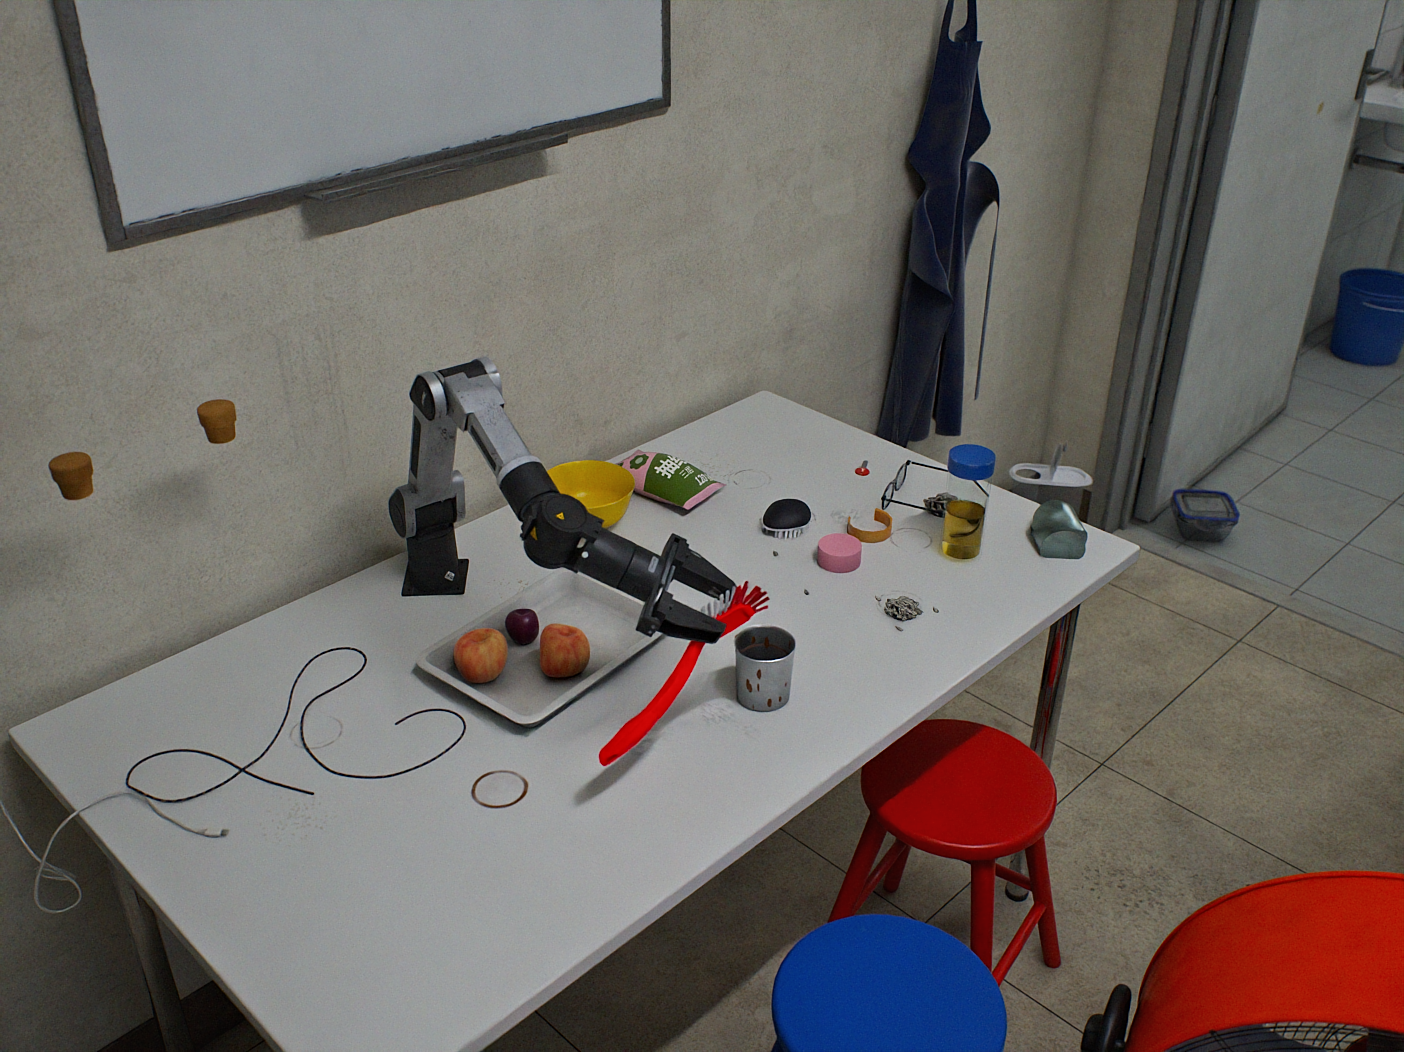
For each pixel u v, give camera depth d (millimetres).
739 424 2411
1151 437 3440
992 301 3057
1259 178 3263
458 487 1884
